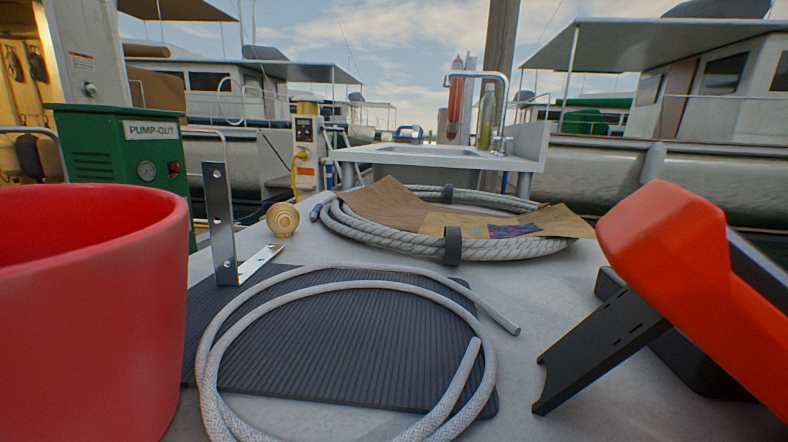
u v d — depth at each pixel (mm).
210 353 170
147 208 148
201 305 234
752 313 104
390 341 204
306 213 512
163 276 111
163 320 116
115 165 1234
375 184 596
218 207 243
